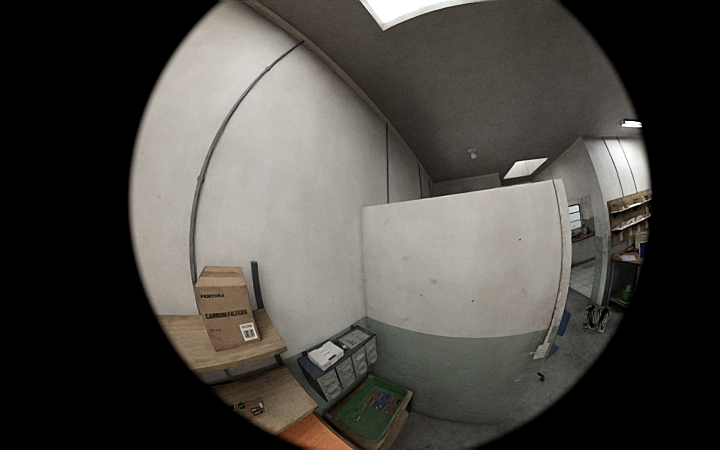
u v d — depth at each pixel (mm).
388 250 741
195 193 127
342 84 807
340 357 334
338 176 748
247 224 301
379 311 680
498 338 311
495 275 438
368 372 529
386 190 1244
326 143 680
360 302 721
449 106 1160
